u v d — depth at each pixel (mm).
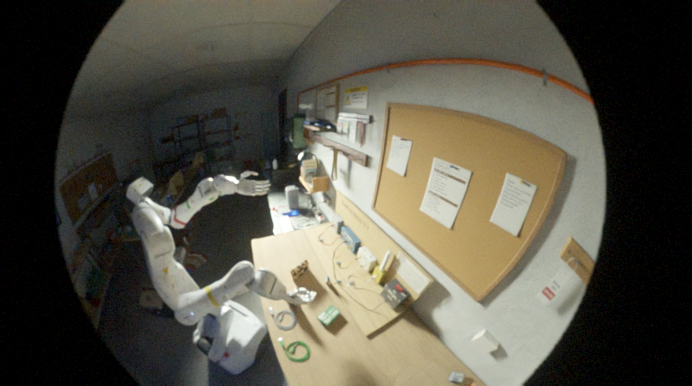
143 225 224
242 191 716
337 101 970
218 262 1595
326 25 874
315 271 845
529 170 172
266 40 1190
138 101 1282
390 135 634
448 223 436
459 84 312
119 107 837
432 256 503
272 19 789
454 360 250
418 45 377
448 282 432
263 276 453
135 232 703
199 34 632
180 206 581
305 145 1697
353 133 848
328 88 1042
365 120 759
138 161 1990
